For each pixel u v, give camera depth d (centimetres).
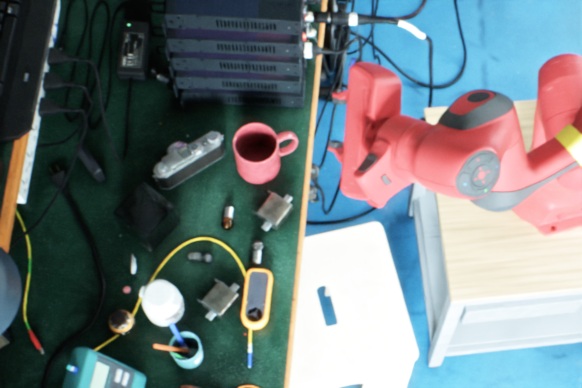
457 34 307.8
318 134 295.1
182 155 207.4
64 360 201.4
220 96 215.8
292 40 197.8
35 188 210.2
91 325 203.2
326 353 232.7
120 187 211.9
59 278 205.6
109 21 221.4
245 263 210.0
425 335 282.1
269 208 210.5
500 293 226.9
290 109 220.0
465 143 152.1
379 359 233.4
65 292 205.0
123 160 208.2
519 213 231.2
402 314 236.7
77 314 204.0
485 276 227.6
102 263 207.3
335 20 216.2
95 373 188.7
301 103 218.6
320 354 232.5
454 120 155.6
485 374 280.7
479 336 267.9
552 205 223.6
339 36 241.5
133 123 215.9
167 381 202.1
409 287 285.4
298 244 212.1
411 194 277.4
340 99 170.8
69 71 217.7
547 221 230.8
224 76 208.7
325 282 237.1
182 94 214.3
